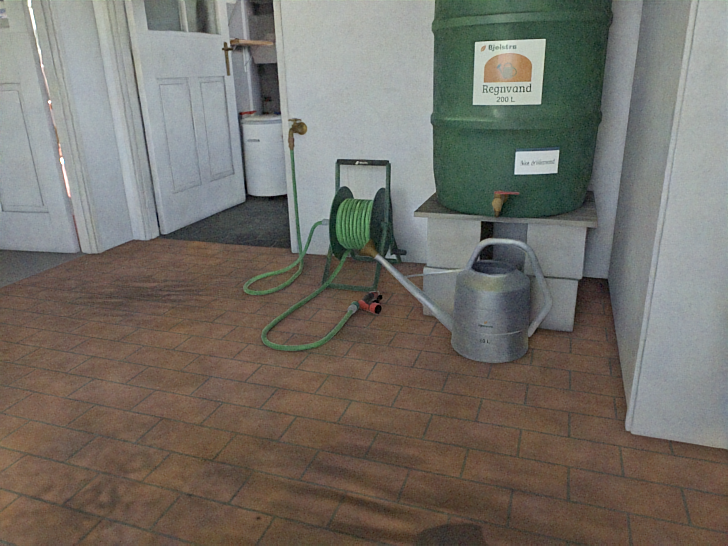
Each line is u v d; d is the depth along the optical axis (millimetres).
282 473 1309
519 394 1594
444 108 1865
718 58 1098
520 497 1215
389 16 2370
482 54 1697
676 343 1302
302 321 2102
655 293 1281
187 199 3434
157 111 3116
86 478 1313
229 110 3772
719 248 1207
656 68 1561
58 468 1349
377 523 1157
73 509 1220
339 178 2464
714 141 1146
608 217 2344
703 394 1320
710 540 1092
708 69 1109
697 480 1248
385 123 2526
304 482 1279
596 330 1960
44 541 1137
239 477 1301
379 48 2427
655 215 1351
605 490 1227
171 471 1327
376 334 1981
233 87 3793
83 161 2833
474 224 1951
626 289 1763
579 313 2097
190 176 3451
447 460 1336
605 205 2333
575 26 1642
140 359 1857
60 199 2883
